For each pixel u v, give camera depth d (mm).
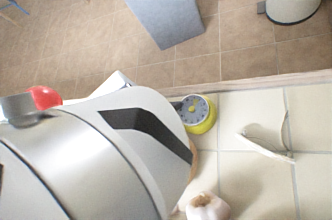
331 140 265
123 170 53
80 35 2089
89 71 1871
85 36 2048
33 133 51
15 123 58
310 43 1149
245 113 320
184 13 1260
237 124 321
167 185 84
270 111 306
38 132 52
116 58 1769
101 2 2099
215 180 311
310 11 1138
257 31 1301
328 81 287
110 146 56
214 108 327
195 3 1211
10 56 2598
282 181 275
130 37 1771
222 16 1441
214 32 1432
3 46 2759
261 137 301
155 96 99
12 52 2605
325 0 1181
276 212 268
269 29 1271
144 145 76
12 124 55
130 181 53
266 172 286
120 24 1875
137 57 1671
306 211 256
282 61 1185
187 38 1476
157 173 78
